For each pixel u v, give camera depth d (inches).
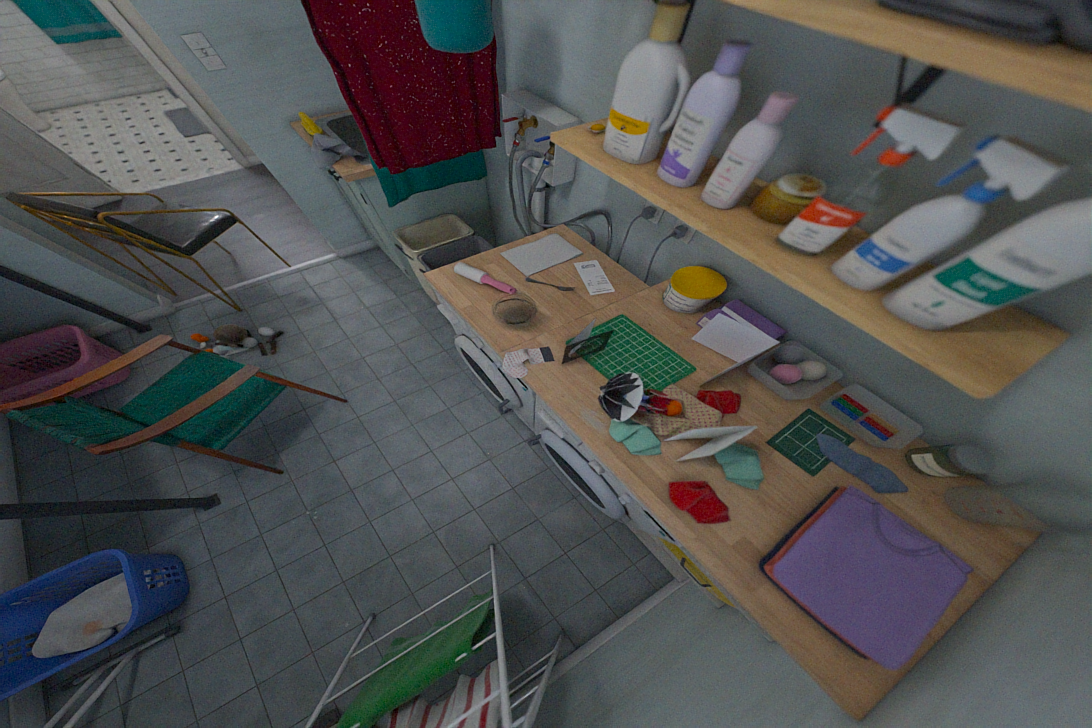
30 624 50.58
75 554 57.00
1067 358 22.42
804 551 26.47
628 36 30.44
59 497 61.40
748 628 37.24
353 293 86.29
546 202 57.01
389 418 69.70
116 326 78.81
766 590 27.01
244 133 60.46
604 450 32.47
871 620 24.49
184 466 64.41
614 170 29.94
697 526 29.26
